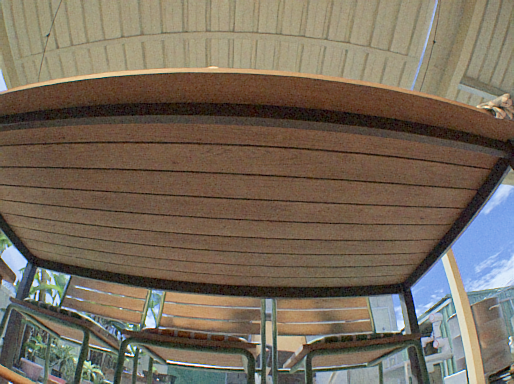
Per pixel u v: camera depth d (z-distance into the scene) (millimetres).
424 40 2091
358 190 702
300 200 730
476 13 1580
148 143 600
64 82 471
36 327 3985
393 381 4022
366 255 931
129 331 757
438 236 863
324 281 1066
